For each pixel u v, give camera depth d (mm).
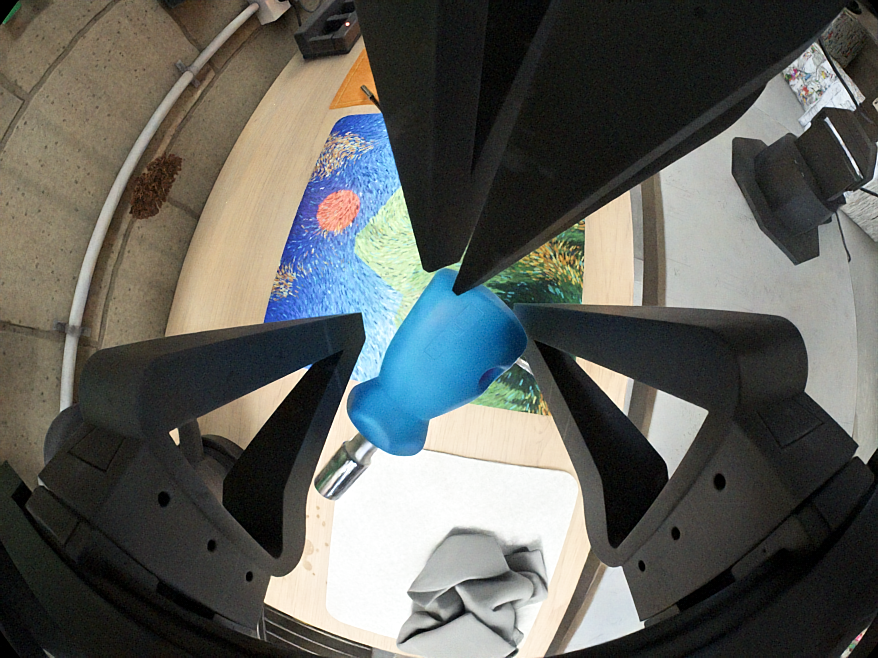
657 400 229
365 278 282
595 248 270
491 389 254
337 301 281
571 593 214
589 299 262
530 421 250
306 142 328
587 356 55
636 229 1180
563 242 270
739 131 267
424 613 194
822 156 137
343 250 289
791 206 201
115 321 227
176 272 315
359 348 96
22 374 102
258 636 426
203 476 204
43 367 129
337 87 345
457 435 254
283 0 257
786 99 1255
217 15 202
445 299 70
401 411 78
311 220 300
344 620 222
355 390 84
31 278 109
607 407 63
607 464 52
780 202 214
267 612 479
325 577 238
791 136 174
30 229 97
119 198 192
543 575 203
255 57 312
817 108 887
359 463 85
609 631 188
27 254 100
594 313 51
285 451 57
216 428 276
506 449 248
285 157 328
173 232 295
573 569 219
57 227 130
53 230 126
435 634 160
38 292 120
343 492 88
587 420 61
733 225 247
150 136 201
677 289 243
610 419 60
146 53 145
